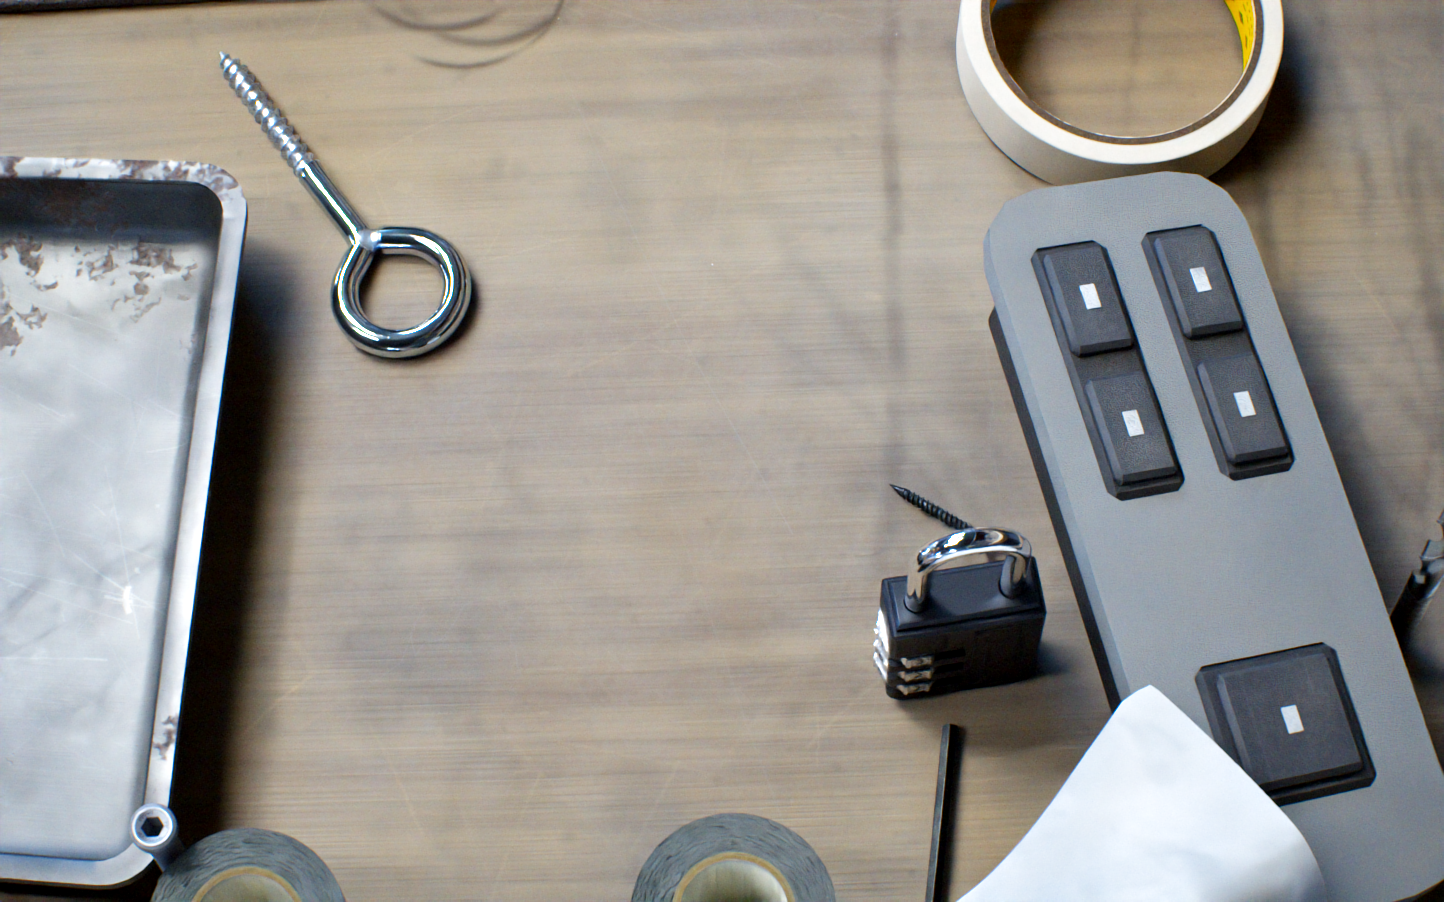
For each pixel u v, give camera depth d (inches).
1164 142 33.45
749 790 31.52
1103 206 32.29
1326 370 33.36
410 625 32.35
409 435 33.27
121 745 31.68
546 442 33.20
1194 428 31.23
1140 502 30.74
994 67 33.80
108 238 34.09
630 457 33.11
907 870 31.13
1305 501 31.04
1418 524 32.58
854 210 34.30
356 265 33.81
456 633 32.31
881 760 31.62
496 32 35.38
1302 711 29.76
